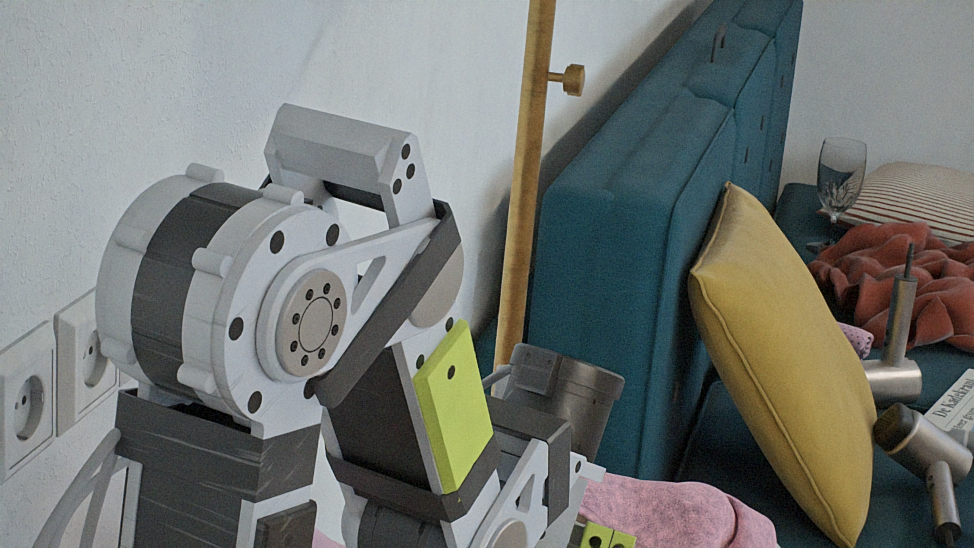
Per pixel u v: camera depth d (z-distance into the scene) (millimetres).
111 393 1138
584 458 912
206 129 1254
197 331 637
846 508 2206
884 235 3254
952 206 3426
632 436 2161
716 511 1759
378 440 805
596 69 2806
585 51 2684
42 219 1025
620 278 2100
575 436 932
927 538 2267
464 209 2075
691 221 2191
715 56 2929
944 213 3411
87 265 1096
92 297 1099
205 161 1262
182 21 1178
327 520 1722
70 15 1015
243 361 645
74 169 1056
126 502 706
